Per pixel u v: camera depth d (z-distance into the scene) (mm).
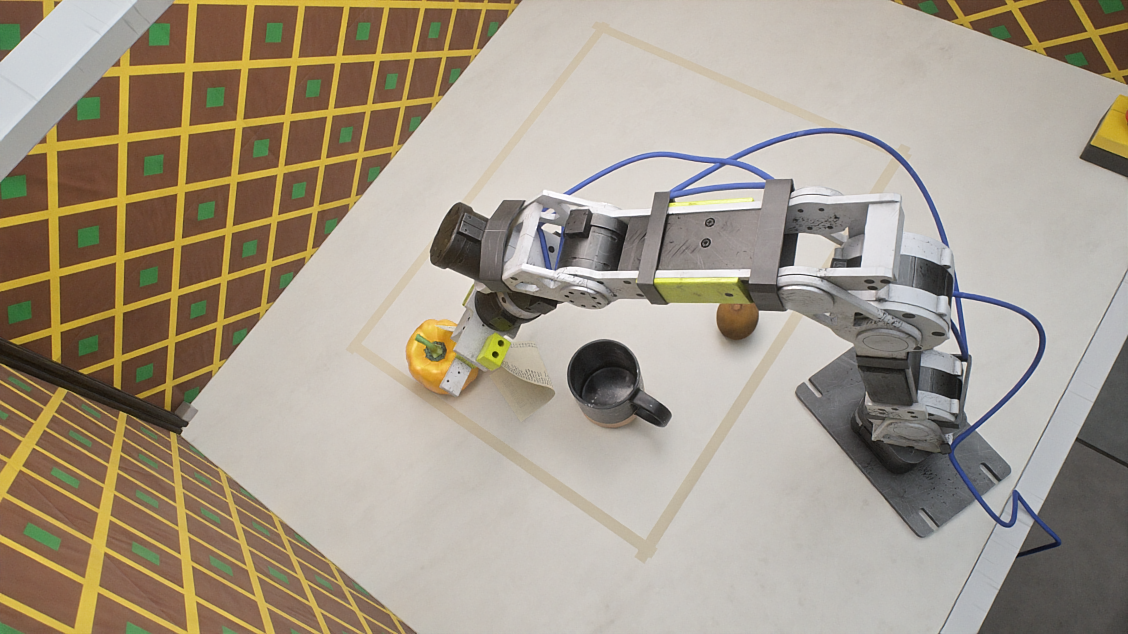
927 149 1052
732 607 879
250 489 1032
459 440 1008
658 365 1001
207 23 833
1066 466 1663
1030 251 975
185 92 851
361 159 1142
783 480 921
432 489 990
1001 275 970
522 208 708
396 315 1094
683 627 880
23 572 435
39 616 403
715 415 964
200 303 1019
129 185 850
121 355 954
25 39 367
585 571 920
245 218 1012
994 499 875
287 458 1040
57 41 362
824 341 976
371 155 1156
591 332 1034
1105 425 1681
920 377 755
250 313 1107
